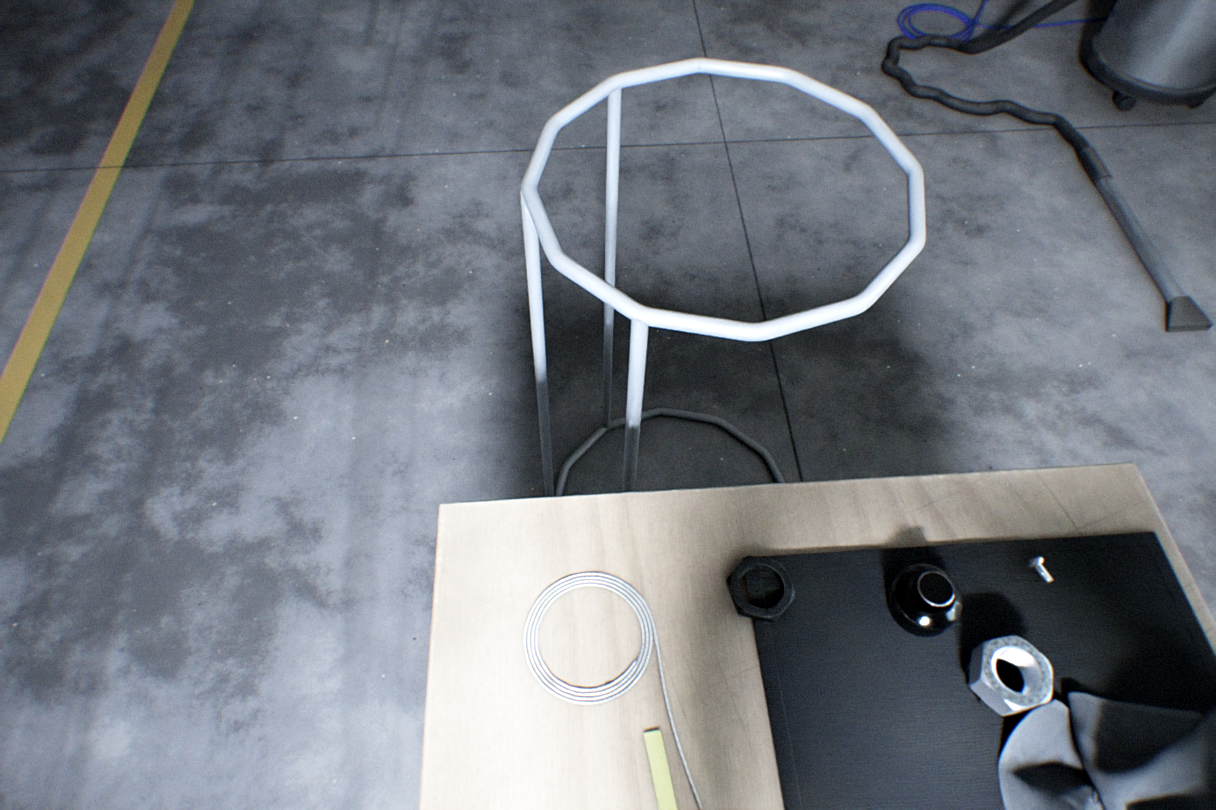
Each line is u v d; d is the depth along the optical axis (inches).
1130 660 21.91
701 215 74.03
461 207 74.51
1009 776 20.02
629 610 22.84
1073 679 21.62
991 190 76.19
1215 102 84.25
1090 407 61.89
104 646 50.99
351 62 87.72
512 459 59.01
